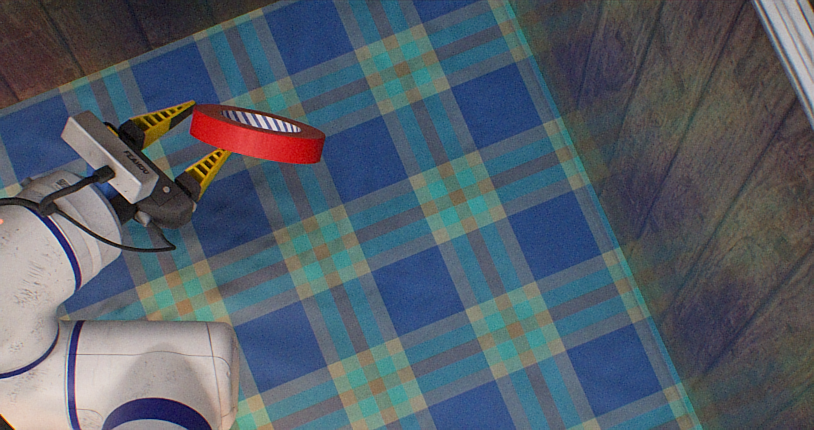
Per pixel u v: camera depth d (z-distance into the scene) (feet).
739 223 4.868
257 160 6.743
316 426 6.511
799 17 3.722
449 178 6.714
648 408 6.506
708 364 5.959
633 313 6.587
